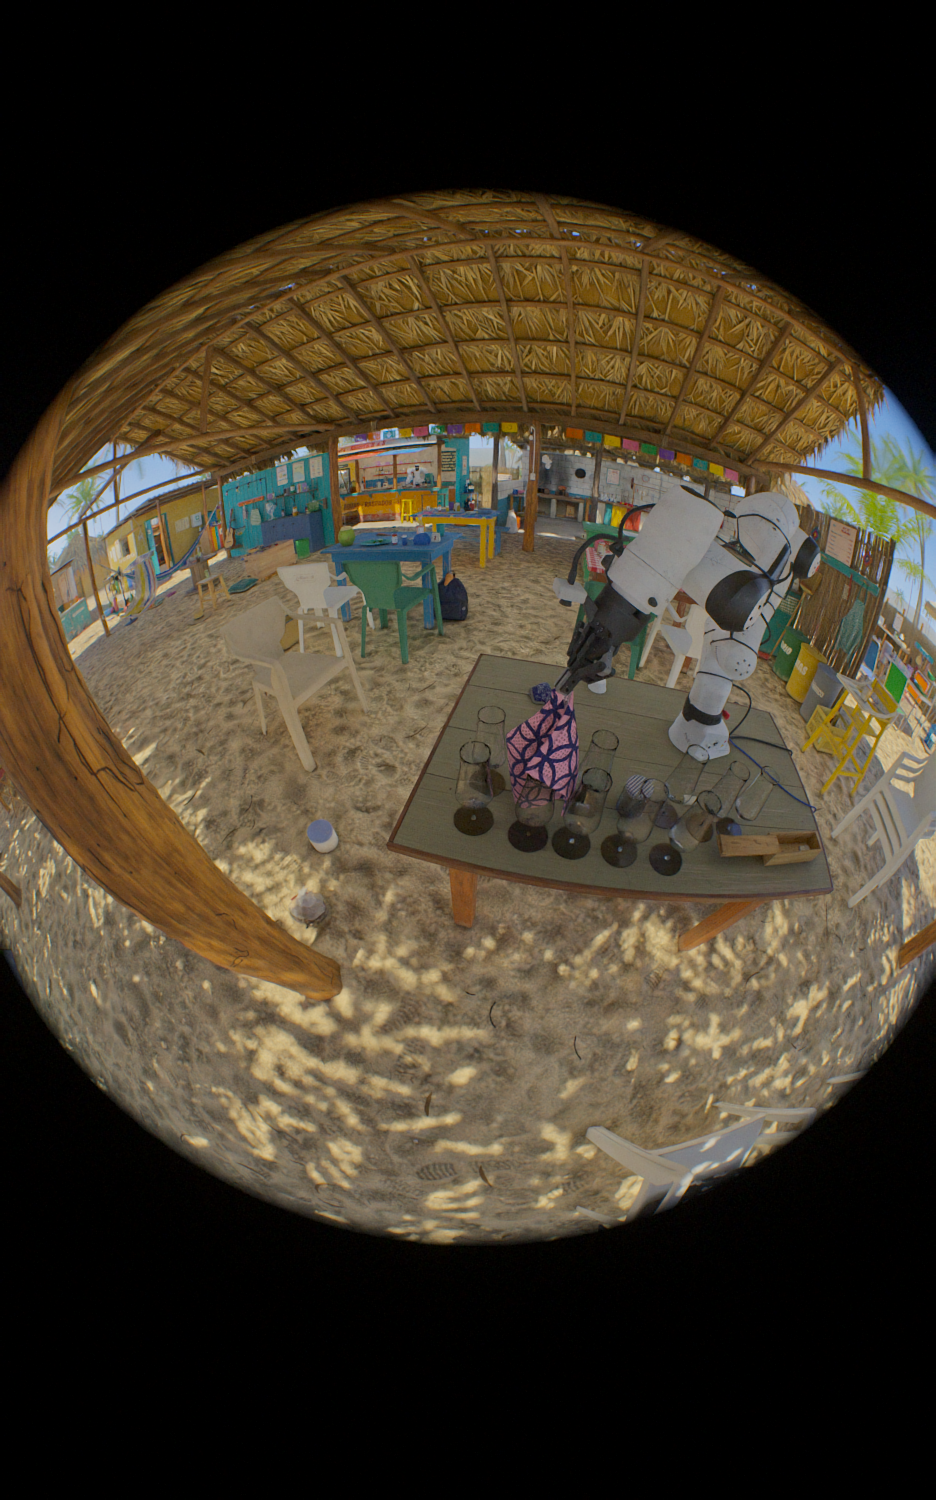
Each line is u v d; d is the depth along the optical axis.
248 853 1.382
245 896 0.626
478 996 0.997
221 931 0.488
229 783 1.696
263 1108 0.435
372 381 3.369
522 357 2.727
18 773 0.115
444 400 3.976
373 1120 0.531
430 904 1.295
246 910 0.587
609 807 0.778
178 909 0.381
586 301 1.428
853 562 1.568
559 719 0.561
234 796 1.628
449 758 0.895
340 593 2.735
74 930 0.614
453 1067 0.760
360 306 1.559
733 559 0.350
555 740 0.550
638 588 0.380
